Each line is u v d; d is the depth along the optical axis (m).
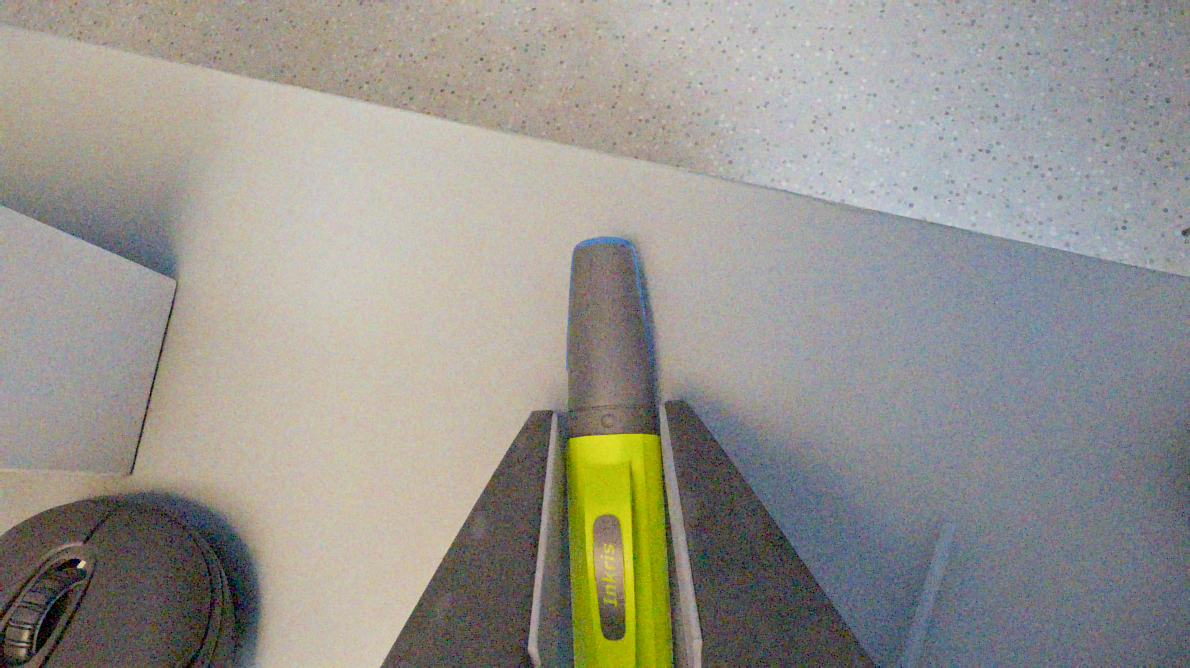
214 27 1.263
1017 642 0.134
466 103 1.160
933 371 0.147
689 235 0.160
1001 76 1.050
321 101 0.181
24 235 0.134
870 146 1.053
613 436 0.133
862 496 0.143
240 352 0.169
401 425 0.159
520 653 0.090
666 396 0.153
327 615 0.152
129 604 0.133
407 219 0.171
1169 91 1.012
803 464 0.146
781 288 0.155
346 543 0.155
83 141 0.188
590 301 0.142
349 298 0.168
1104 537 0.136
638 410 0.137
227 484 0.162
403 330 0.164
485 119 1.149
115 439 0.159
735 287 0.156
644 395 0.139
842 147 1.058
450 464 0.156
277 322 0.169
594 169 0.167
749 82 1.102
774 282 0.155
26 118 0.193
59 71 0.195
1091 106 1.022
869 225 0.155
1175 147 0.993
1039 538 0.137
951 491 0.141
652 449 0.136
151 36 1.277
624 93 1.126
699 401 0.152
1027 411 0.143
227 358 0.169
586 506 0.125
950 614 0.136
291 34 1.237
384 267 0.169
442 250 0.168
